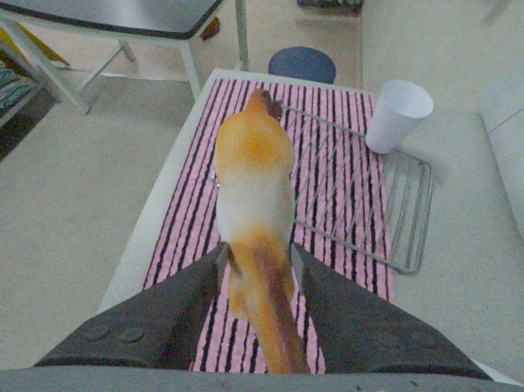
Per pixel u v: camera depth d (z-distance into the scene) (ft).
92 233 4.269
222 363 0.921
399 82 1.130
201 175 1.338
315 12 7.789
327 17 7.624
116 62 6.717
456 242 1.139
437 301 1.017
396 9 3.850
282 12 7.805
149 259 1.140
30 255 4.084
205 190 1.295
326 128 1.478
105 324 0.169
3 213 4.491
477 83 1.659
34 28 7.746
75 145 5.269
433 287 1.045
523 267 1.077
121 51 6.978
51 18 3.267
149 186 4.714
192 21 2.999
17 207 4.548
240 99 1.609
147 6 3.255
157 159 5.013
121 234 4.257
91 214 4.450
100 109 5.796
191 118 1.558
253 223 0.438
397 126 1.088
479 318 0.981
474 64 1.731
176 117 5.558
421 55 2.634
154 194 1.305
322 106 1.567
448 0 2.292
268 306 0.355
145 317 0.181
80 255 4.075
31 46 4.244
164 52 6.844
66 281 3.865
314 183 1.301
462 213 1.211
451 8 2.206
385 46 4.130
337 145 1.416
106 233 4.267
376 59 4.617
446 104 1.989
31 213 4.479
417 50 2.763
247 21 7.548
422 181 1.308
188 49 3.239
